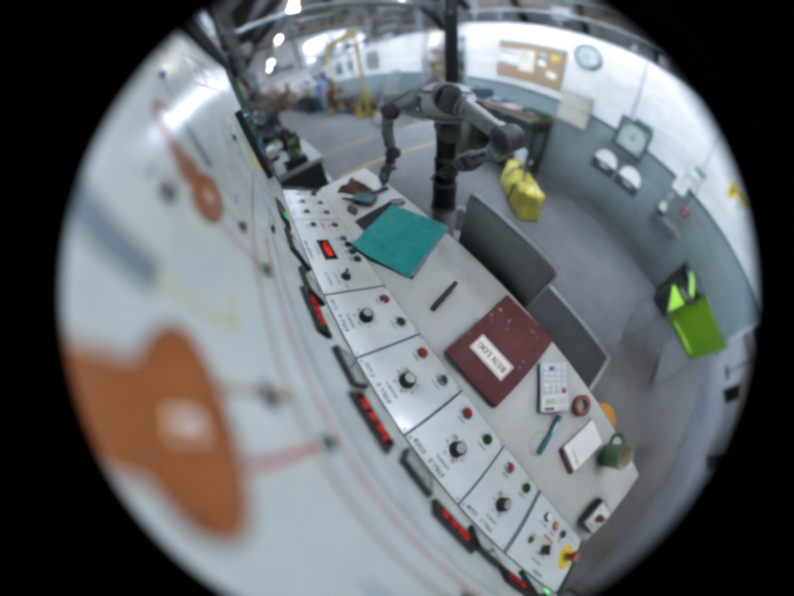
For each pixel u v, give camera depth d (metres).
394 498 0.136
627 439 0.752
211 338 0.077
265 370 0.114
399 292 0.667
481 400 0.491
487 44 1.218
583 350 1.174
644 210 1.119
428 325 0.607
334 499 0.080
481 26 1.008
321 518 0.059
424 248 0.732
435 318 0.615
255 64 6.179
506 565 0.131
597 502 0.240
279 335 0.165
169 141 0.058
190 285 0.074
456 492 0.297
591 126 1.138
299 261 0.452
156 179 0.050
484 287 0.649
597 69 0.584
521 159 2.049
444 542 0.117
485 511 0.271
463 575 0.071
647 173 0.878
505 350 0.527
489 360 0.520
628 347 1.099
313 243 0.667
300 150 1.110
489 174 2.247
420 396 0.445
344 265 0.658
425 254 0.718
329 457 0.112
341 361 0.299
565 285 1.441
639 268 1.433
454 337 0.582
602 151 1.215
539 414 0.447
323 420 0.144
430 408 0.432
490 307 0.615
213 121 0.155
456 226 1.812
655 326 1.108
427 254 0.720
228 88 0.282
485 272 0.676
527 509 0.283
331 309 0.512
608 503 0.227
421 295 0.655
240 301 0.126
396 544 0.077
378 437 0.218
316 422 0.132
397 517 0.111
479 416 0.463
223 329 0.091
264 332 0.141
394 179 2.292
